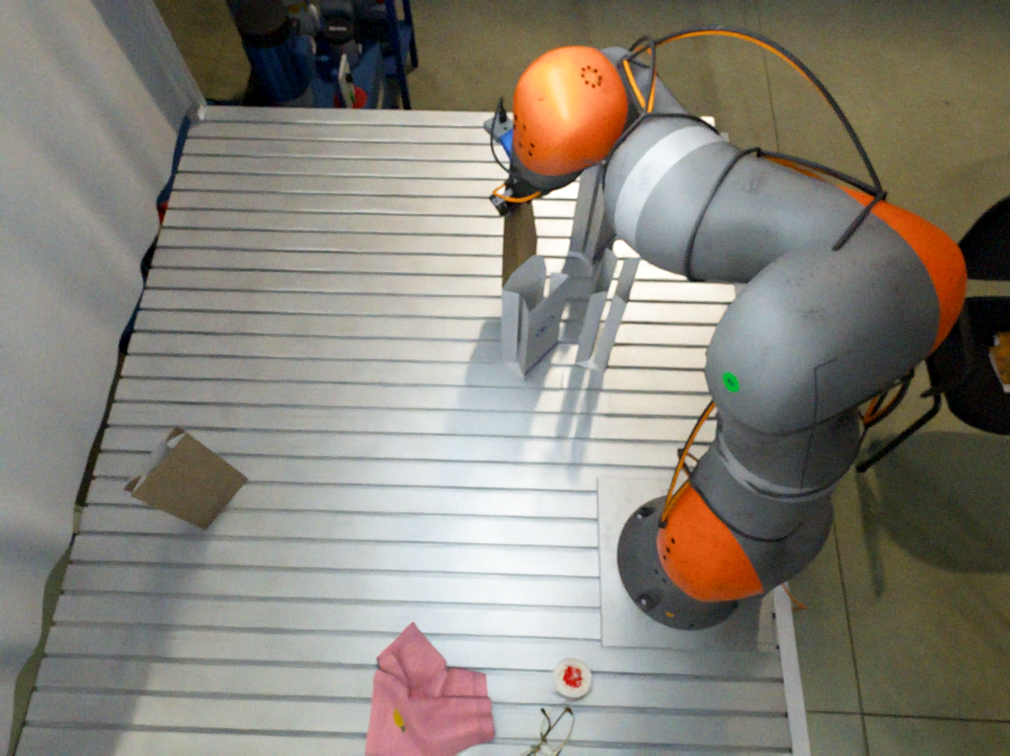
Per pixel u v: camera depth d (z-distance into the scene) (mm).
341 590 1227
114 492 1299
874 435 2291
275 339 1430
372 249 1520
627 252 1516
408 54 3002
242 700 1155
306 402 1373
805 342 495
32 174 1135
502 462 1330
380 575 1237
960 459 2257
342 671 1173
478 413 1376
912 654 2017
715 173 601
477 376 1395
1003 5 3121
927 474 2237
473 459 1325
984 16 3093
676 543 837
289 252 1517
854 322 491
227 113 1681
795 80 2937
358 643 1191
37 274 1177
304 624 1204
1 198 1076
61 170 1230
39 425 1183
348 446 1336
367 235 1535
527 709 1150
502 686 1163
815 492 676
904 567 2118
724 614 1157
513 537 1264
